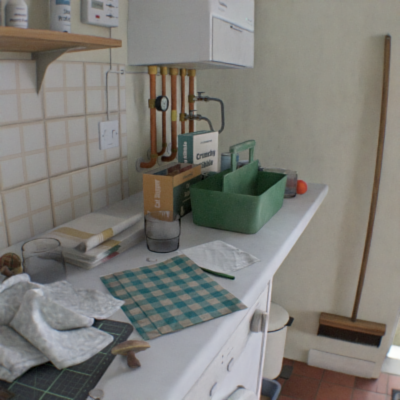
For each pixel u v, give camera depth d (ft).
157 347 1.815
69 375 1.578
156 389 1.532
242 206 3.192
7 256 2.433
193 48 3.641
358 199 4.875
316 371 5.638
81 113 3.497
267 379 5.085
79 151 3.555
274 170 4.151
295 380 5.472
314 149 4.975
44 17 2.919
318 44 4.583
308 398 5.081
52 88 3.128
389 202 4.696
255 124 5.251
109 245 2.750
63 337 1.765
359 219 4.934
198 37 3.587
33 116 2.999
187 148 4.081
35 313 1.725
